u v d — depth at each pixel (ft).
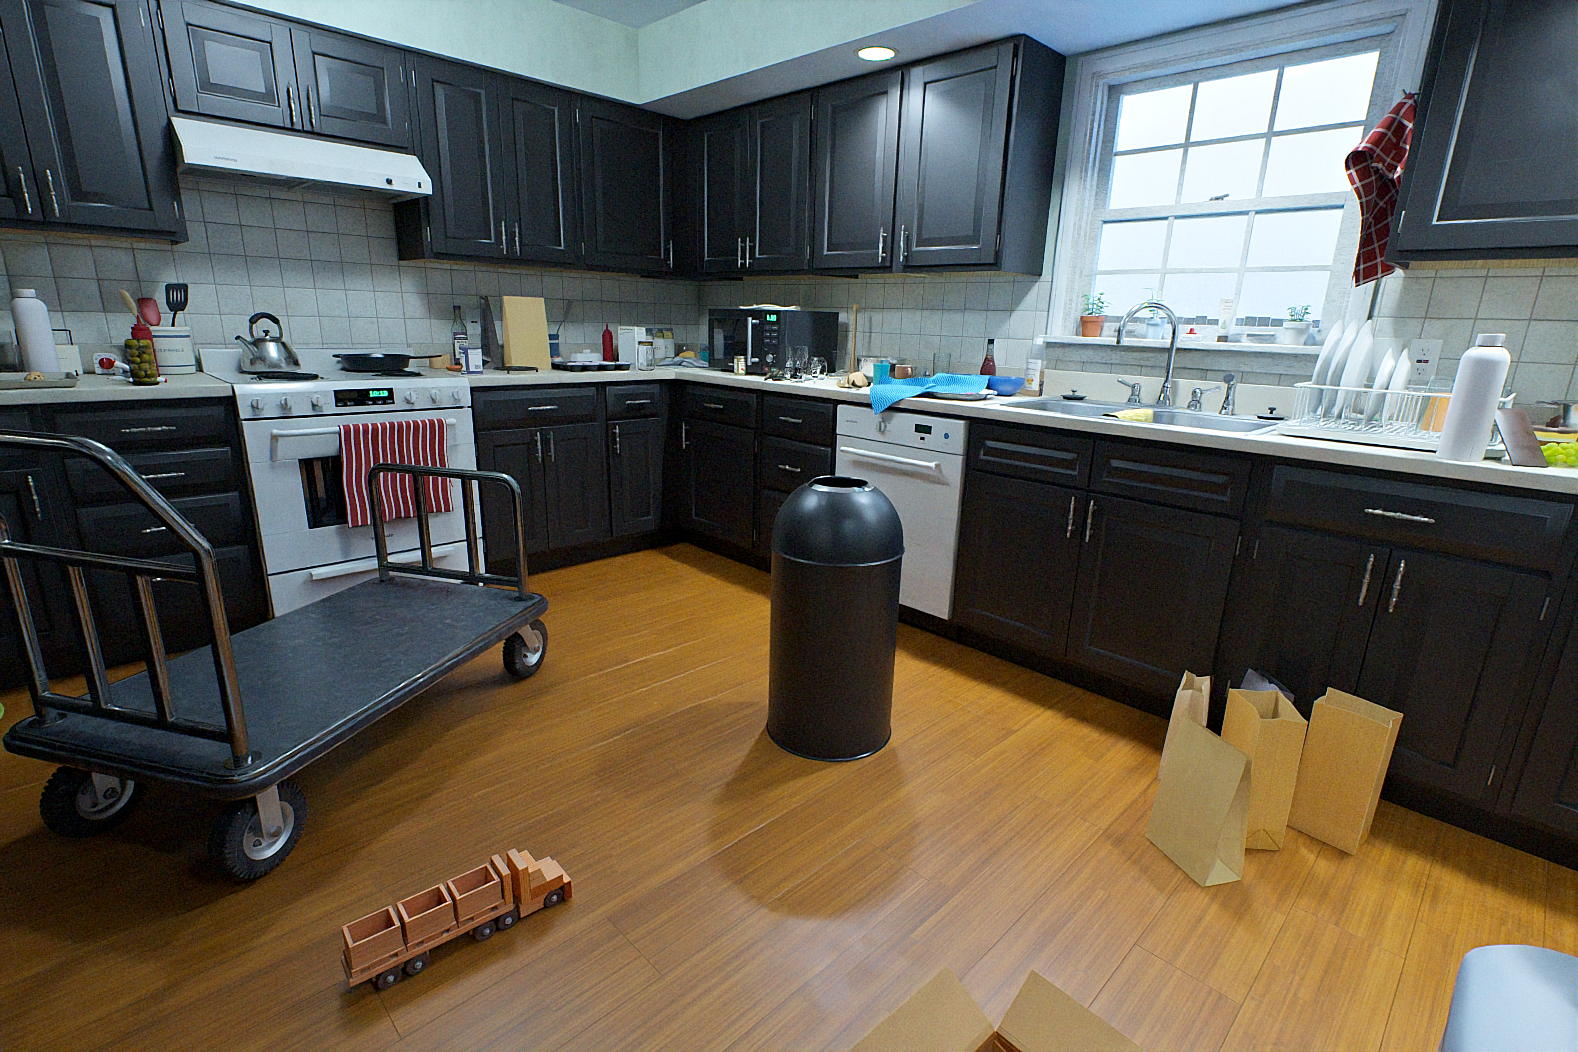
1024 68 8.471
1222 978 4.692
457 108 10.013
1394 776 6.259
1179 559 7.127
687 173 12.721
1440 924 5.180
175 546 8.127
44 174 7.524
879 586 6.537
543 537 11.151
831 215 10.623
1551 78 5.589
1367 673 6.215
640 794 6.305
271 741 5.186
